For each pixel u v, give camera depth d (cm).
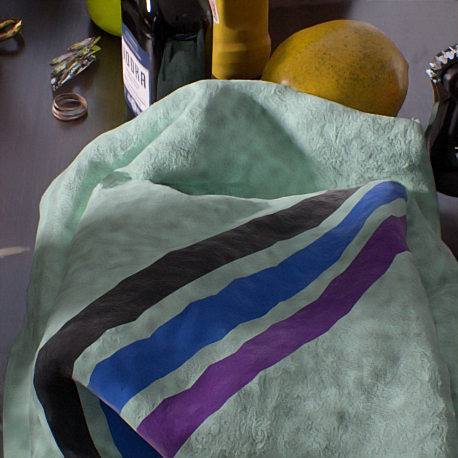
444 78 50.0
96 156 55.2
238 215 50.7
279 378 42.0
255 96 54.2
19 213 56.7
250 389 41.6
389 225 47.6
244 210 51.0
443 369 41.8
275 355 42.9
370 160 53.0
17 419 46.8
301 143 54.2
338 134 53.0
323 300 45.8
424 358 42.1
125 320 43.4
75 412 43.5
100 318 43.5
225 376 42.3
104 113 62.8
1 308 52.0
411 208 52.8
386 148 52.4
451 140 53.0
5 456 45.5
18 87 64.4
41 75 65.3
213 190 55.1
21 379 48.2
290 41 58.2
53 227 52.3
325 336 44.0
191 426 40.8
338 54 56.2
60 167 59.4
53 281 49.8
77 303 44.6
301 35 57.9
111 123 62.2
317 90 55.7
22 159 59.8
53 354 42.9
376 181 52.1
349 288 45.8
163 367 42.6
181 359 43.0
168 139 53.2
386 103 57.2
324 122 53.1
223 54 63.2
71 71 65.3
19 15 69.9
